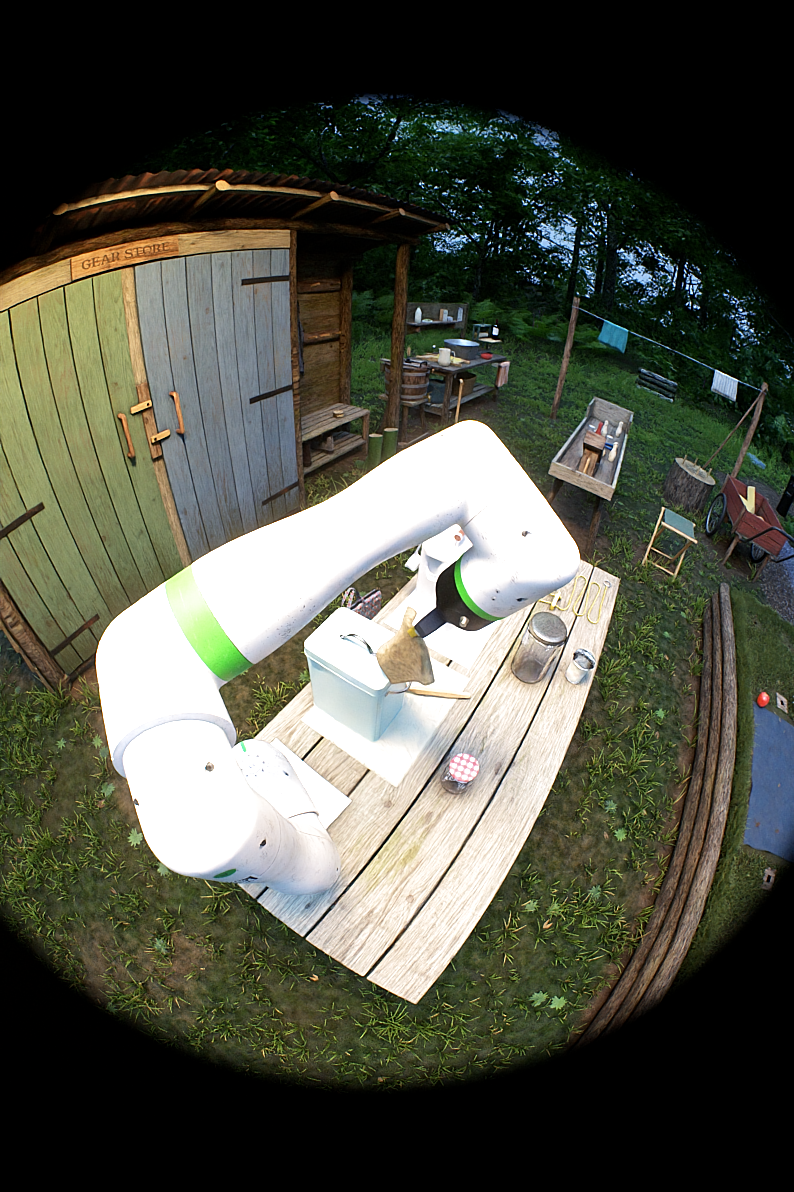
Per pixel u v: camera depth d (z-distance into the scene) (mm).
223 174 865
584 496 3420
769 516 2604
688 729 1702
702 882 857
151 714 279
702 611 2329
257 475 2332
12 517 1151
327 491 3192
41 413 1079
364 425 3521
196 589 348
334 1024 815
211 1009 790
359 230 1877
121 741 270
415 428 4268
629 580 2582
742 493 2940
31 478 1167
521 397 5680
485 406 5093
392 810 836
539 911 1149
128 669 307
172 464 1785
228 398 1871
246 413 2024
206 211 1182
